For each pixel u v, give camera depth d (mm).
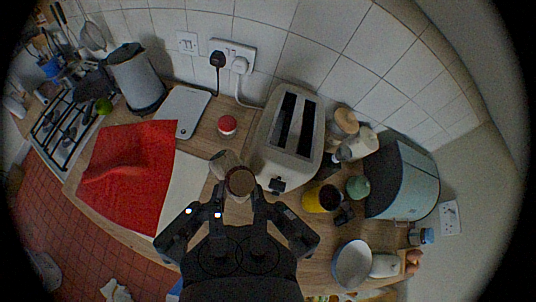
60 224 534
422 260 331
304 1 239
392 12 189
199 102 492
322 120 341
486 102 171
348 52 310
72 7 197
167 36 367
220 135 457
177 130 422
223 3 272
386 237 406
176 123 431
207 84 532
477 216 188
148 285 653
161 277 726
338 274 311
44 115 262
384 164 430
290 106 405
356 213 436
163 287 687
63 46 372
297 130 306
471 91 202
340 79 384
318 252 352
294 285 55
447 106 289
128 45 273
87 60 481
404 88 323
